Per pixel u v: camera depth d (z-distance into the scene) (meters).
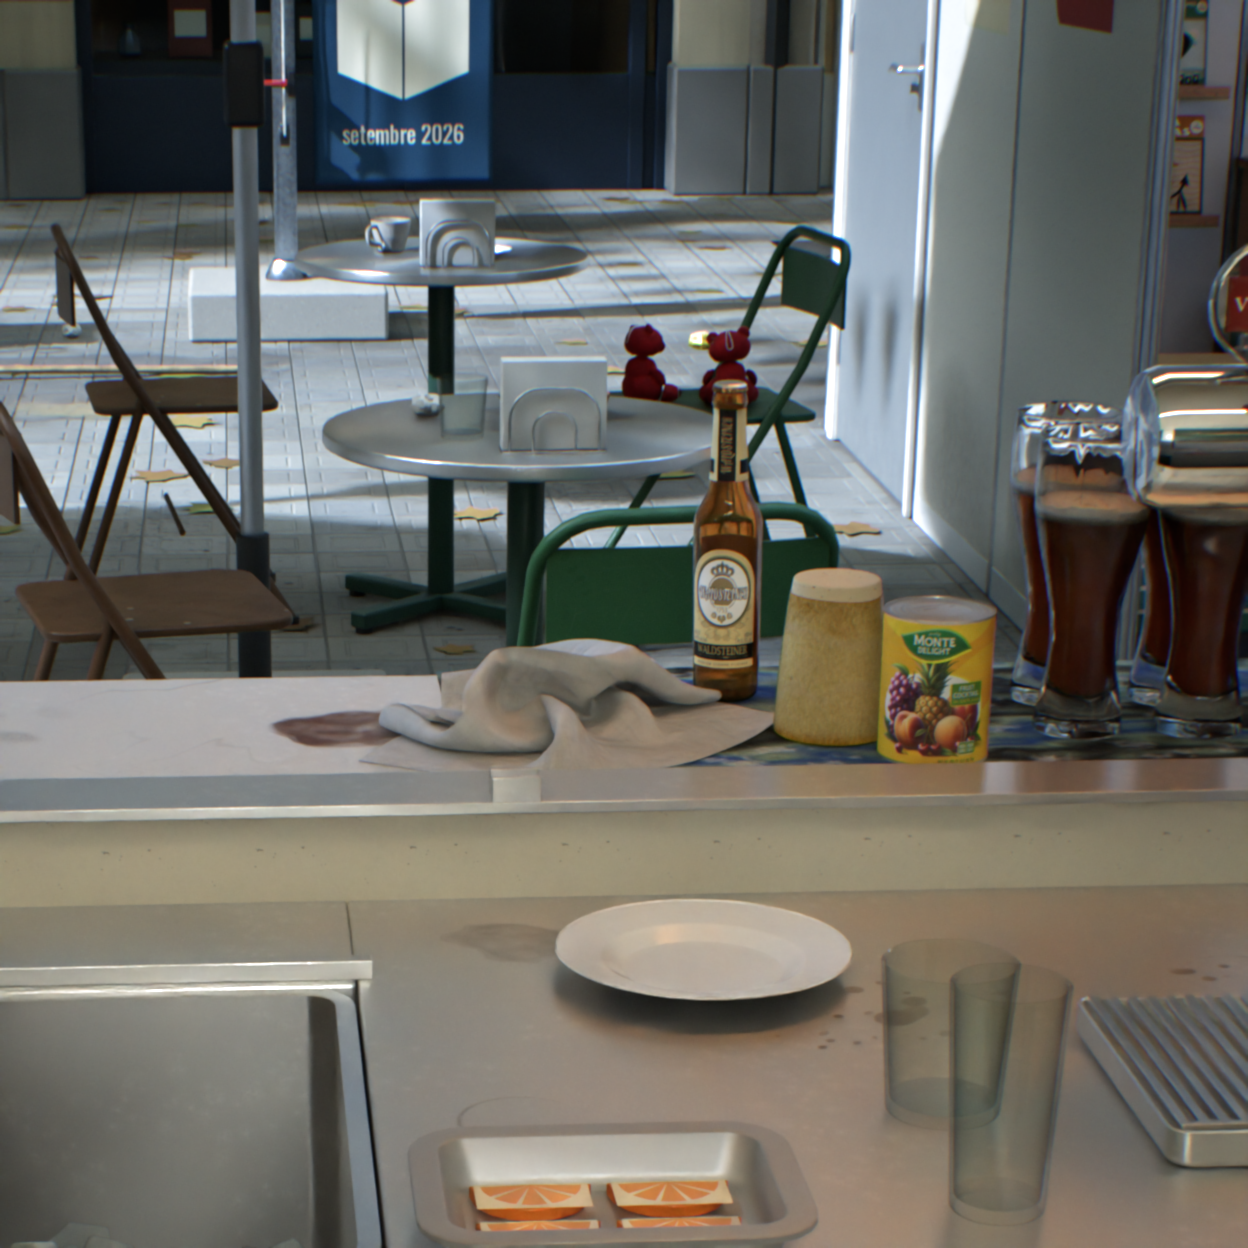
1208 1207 1.613
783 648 2.231
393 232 6.503
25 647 6.478
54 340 10.255
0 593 6.925
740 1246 1.524
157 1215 1.953
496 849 2.089
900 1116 1.726
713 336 6.425
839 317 6.349
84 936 2.004
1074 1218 1.600
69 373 9.570
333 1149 1.933
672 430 4.645
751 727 2.264
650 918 1.991
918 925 2.022
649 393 6.486
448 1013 1.875
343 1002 1.895
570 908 2.054
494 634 6.580
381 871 2.089
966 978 1.930
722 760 2.189
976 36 6.889
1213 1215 1.604
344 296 10.171
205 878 2.084
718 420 2.267
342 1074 1.788
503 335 10.346
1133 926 2.020
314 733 2.260
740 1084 1.770
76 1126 1.929
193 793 2.077
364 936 2.004
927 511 7.468
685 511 3.890
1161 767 2.131
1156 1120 1.676
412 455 4.465
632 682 2.266
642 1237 1.507
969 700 2.157
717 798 2.065
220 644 6.499
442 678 2.297
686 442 4.556
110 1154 1.937
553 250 6.562
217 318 10.172
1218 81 8.492
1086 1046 1.824
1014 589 6.647
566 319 10.674
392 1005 1.887
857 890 2.113
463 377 9.577
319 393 9.313
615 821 2.087
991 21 6.748
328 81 10.235
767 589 3.955
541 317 10.717
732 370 6.420
